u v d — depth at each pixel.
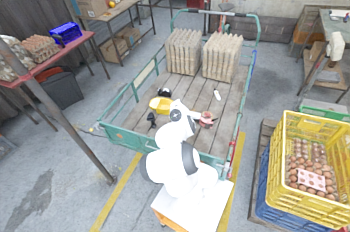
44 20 2.443
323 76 2.376
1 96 2.164
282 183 0.998
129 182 1.815
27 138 2.255
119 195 1.735
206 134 1.415
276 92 2.562
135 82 1.622
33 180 1.883
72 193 1.771
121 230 1.540
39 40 2.026
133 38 3.515
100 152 2.064
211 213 1.109
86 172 1.910
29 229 1.587
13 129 2.366
